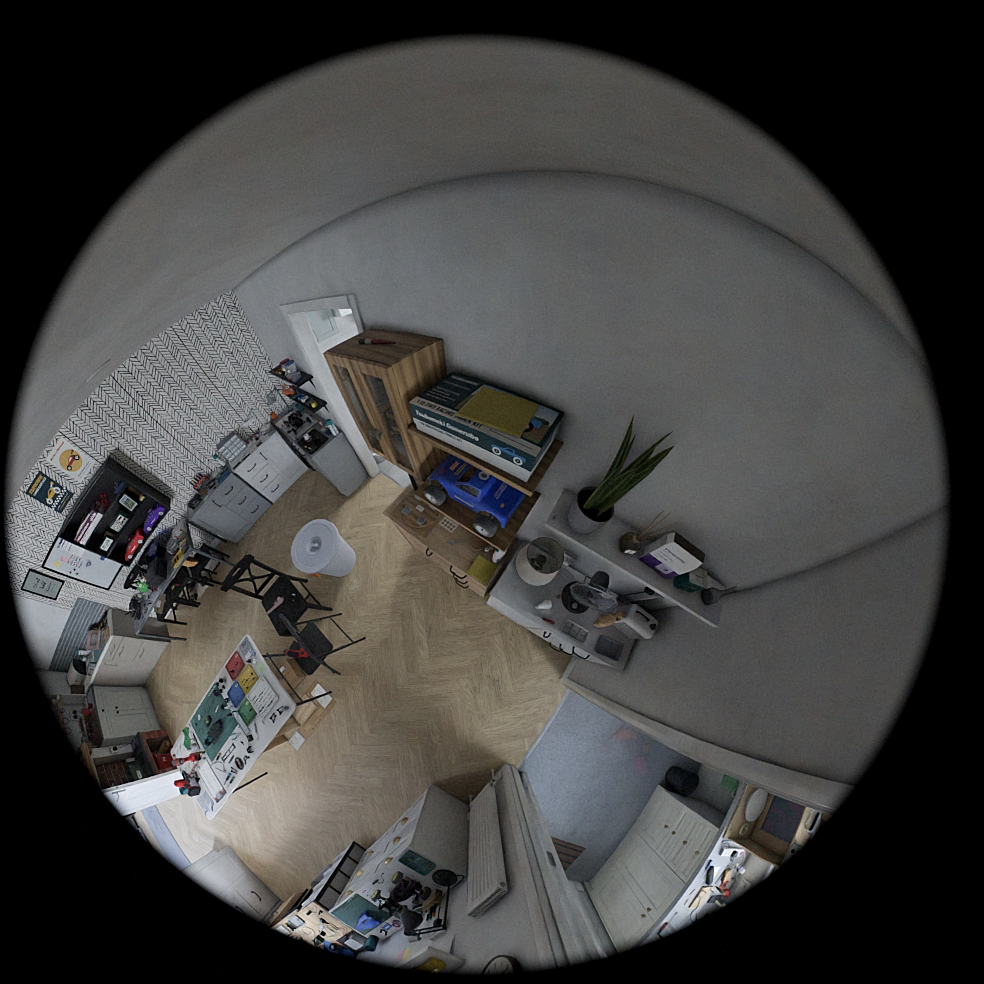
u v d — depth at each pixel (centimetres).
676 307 27.5
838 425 15.1
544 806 103.5
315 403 175.2
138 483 100.8
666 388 41.1
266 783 88.6
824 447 19.5
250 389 189.2
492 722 150.2
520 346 56.2
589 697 115.0
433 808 90.2
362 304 70.4
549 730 144.2
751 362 24.0
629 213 18.9
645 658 96.0
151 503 123.8
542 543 124.5
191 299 49.9
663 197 13.5
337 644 179.7
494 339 58.6
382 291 61.4
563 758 128.8
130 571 106.0
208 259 21.9
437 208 31.9
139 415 87.8
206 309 100.2
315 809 85.9
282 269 68.7
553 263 34.2
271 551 224.5
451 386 70.7
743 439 34.6
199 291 46.0
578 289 36.3
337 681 161.3
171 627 150.9
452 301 54.4
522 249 34.5
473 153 13.8
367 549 231.8
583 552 119.3
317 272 63.8
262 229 23.5
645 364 40.5
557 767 124.5
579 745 134.1
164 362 90.7
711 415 37.4
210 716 74.3
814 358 13.7
